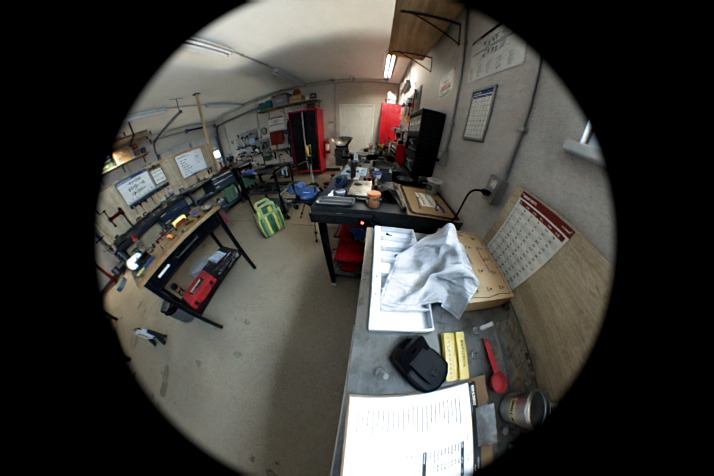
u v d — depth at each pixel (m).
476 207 0.529
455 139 0.645
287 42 0.664
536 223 0.212
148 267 0.309
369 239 0.485
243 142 3.486
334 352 0.855
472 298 0.246
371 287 0.331
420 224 0.688
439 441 0.077
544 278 0.173
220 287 1.133
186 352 0.532
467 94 0.412
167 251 0.423
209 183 1.724
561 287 0.119
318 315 1.073
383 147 1.348
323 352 0.849
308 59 1.166
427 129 0.800
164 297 0.377
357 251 1.284
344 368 0.768
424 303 0.294
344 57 1.212
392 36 0.429
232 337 0.797
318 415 0.493
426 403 0.142
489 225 0.442
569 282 0.101
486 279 0.279
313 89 2.457
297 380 0.666
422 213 0.671
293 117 2.722
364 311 0.301
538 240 0.205
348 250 1.291
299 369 0.730
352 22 0.474
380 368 0.206
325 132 3.369
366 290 0.342
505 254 0.332
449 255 0.313
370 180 0.989
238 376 0.577
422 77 0.924
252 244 1.670
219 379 0.502
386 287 0.320
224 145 3.489
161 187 0.955
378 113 2.859
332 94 2.568
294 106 2.793
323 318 1.057
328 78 2.038
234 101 1.970
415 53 0.599
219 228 1.944
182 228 0.592
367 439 0.100
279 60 1.014
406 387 0.174
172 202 1.064
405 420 0.123
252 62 0.837
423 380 0.163
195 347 0.606
